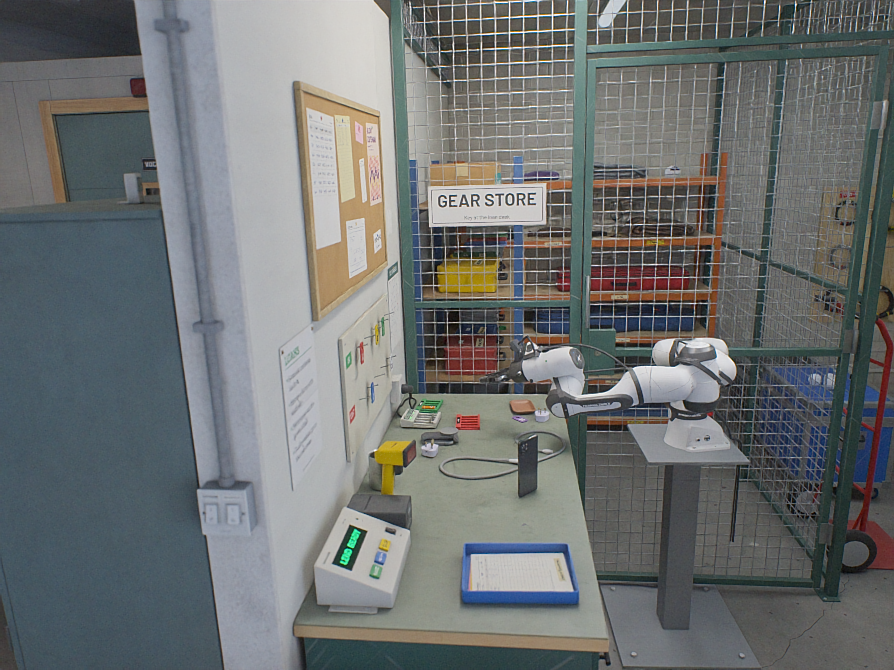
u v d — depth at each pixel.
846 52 2.211
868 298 2.397
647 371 1.960
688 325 4.265
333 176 1.585
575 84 2.321
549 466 1.953
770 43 2.231
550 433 2.179
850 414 2.519
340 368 1.677
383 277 2.237
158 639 1.280
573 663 1.273
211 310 1.081
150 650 1.288
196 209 1.036
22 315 1.135
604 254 4.539
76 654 1.311
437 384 3.767
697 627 2.547
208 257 1.073
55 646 1.311
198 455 1.168
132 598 1.262
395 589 1.376
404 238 2.522
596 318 4.262
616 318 4.259
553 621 1.294
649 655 2.411
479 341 2.920
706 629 2.535
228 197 1.045
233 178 1.050
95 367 1.146
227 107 1.028
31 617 1.299
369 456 1.833
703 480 3.730
